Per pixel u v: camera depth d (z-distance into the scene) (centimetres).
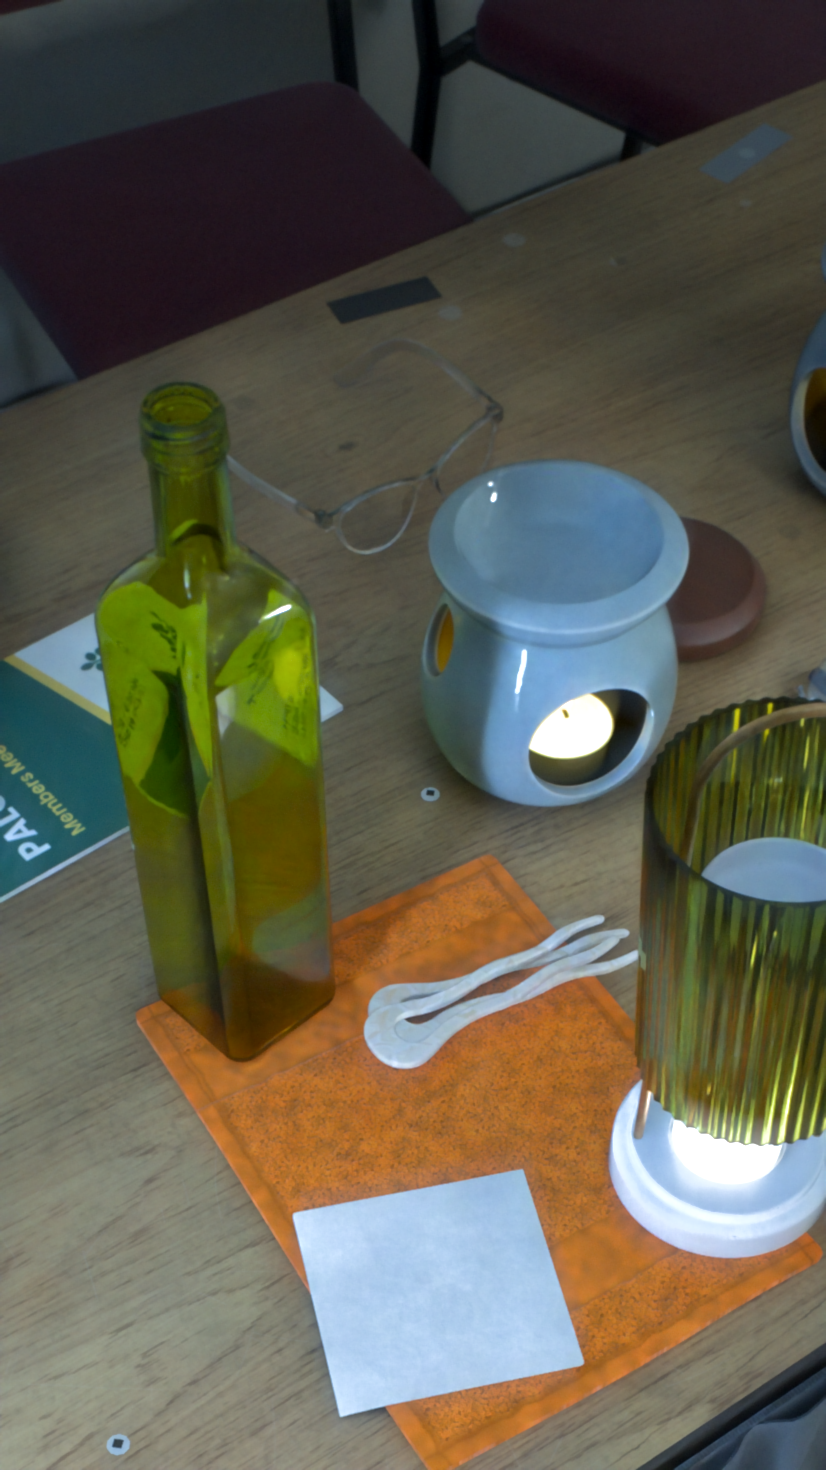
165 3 213.0
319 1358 83.1
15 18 204.6
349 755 101.4
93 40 211.2
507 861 97.7
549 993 92.9
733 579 105.7
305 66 228.4
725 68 185.3
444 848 98.1
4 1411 81.6
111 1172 87.8
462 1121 89.0
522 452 114.1
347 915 95.8
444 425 115.3
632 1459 80.9
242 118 180.1
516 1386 82.1
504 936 94.7
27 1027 92.0
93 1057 91.1
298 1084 90.0
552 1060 90.9
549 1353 82.8
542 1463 80.7
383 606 107.2
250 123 179.5
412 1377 82.2
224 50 221.0
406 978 93.3
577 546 93.4
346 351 118.8
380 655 105.2
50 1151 88.4
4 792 99.3
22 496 111.5
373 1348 82.8
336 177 174.8
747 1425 82.1
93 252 168.9
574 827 99.0
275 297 165.6
